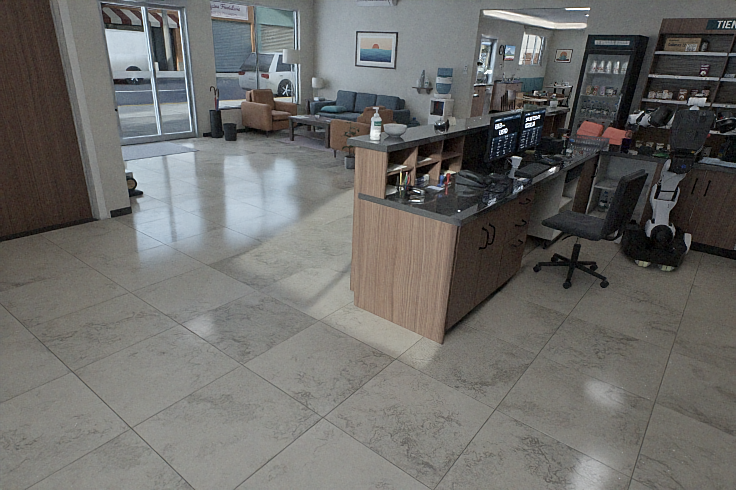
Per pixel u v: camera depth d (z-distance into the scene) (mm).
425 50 8462
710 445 2161
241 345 2689
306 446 2032
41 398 2237
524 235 3452
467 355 2700
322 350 2679
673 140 3802
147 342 2678
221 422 2139
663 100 6181
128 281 3338
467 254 2685
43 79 3884
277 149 7847
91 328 2783
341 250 4026
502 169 3624
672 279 3795
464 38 7961
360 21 9143
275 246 4040
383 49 8979
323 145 8333
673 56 6276
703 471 2022
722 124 3671
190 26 7825
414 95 8853
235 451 1992
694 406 2399
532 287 3543
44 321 2831
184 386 2351
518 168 3682
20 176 3941
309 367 2532
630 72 6084
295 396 2318
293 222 4615
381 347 2733
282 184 5870
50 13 3805
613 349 2831
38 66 3835
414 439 2097
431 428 2163
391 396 2349
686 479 1978
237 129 9083
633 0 6396
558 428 2204
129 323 2848
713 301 3475
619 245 4443
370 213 2848
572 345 2849
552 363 2670
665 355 2802
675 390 2507
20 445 1981
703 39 6046
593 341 2901
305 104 10319
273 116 8686
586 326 3060
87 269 3482
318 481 1873
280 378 2438
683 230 4368
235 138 8357
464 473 1942
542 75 17092
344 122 7100
